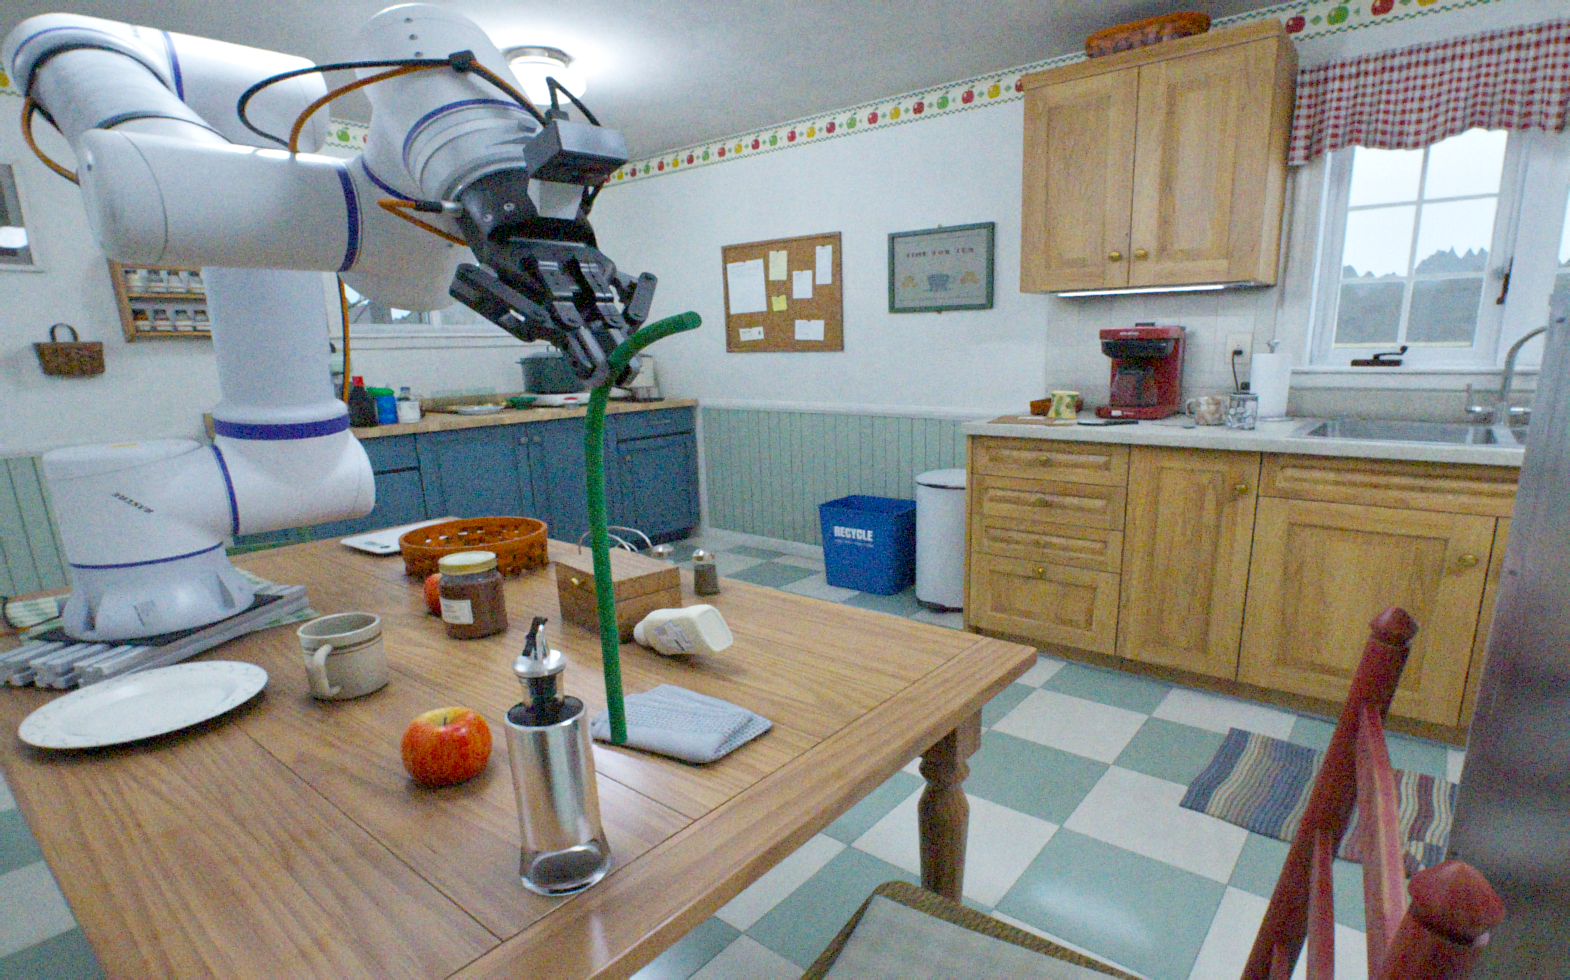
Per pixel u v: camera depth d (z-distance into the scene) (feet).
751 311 11.884
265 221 1.695
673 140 11.698
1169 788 5.685
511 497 10.636
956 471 9.616
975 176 9.367
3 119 7.813
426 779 2.225
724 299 12.140
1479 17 6.425
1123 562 7.227
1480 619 5.679
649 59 8.350
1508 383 6.564
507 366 12.485
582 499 11.534
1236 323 7.979
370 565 4.672
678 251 12.603
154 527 3.149
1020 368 9.526
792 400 11.797
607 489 11.864
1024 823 5.316
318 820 2.105
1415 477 5.769
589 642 3.383
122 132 1.573
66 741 2.459
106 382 8.718
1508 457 5.302
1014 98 8.894
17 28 2.559
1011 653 3.168
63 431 8.488
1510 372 6.543
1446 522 5.690
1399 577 5.938
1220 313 8.050
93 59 2.273
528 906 1.764
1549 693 1.837
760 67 8.673
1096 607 7.474
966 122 9.295
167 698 2.849
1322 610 6.304
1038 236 8.002
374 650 2.892
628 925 1.700
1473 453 5.414
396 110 1.635
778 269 11.407
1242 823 5.212
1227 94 6.754
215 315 3.214
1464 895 0.931
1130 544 7.154
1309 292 7.542
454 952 1.628
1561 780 1.832
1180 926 4.328
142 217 1.558
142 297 8.743
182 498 3.201
